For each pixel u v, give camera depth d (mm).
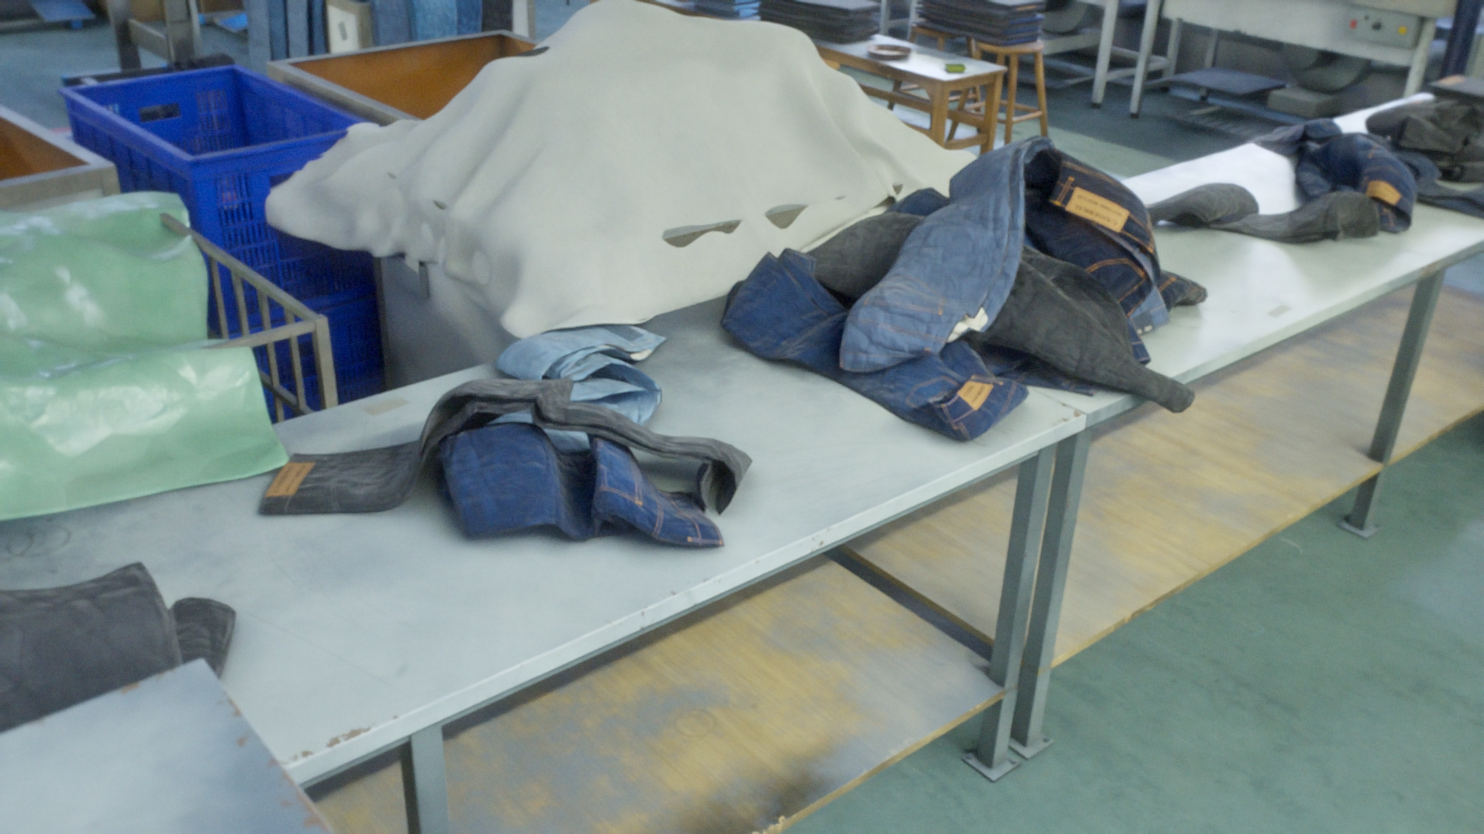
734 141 2862
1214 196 2976
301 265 3250
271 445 2012
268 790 893
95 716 953
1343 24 6000
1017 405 2175
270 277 3205
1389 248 2979
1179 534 2950
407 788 1622
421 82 4157
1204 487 3137
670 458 1993
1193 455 3274
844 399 2236
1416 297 3090
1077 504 2372
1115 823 2442
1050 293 2269
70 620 1458
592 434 1867
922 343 2201
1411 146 3325
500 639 1631
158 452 2005
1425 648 2943
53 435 1956
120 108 3553
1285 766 2592
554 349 2148
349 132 3190
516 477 1812
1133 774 2558
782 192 2867
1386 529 3379
